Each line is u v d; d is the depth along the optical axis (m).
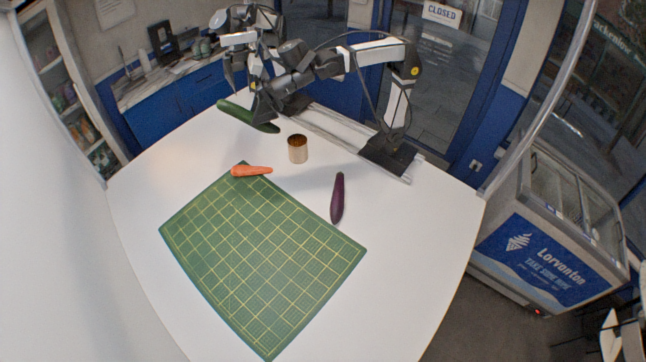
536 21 0.715
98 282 0.318
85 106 0.786
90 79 1.054
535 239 0.782
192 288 0.561
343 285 0.602
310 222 0.736
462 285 1.274
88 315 0.207
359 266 0.641
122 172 0.849
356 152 0.924
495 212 0.960
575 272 0.632
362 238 0.703
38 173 0.264
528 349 0.836
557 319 0.909
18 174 0.176
